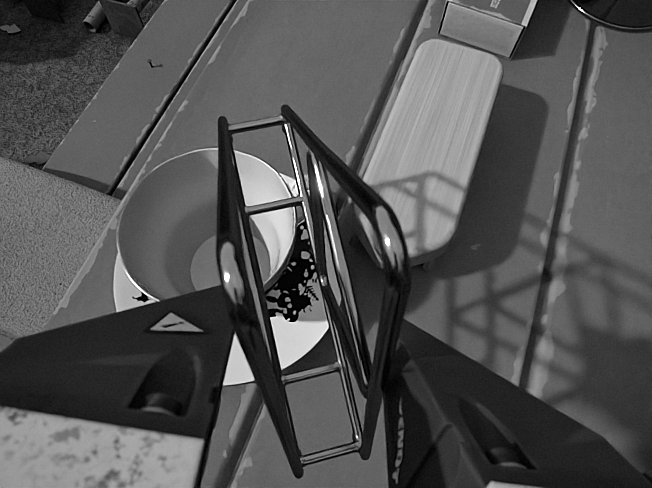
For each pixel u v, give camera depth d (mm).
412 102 292
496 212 318
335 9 394
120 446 52
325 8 395
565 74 367
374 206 71
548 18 391
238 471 257
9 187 604
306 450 260
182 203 263
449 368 98
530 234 312
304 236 295
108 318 84
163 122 720
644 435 261
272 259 278
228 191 92
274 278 216
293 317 275
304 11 393
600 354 279
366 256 306
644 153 336
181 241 273
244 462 258
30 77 1323
